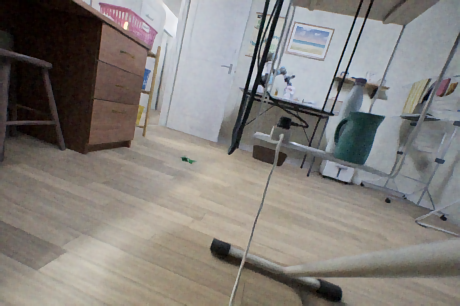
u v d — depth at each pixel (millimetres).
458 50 2282
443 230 1571
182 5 2760
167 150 1748
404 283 772
